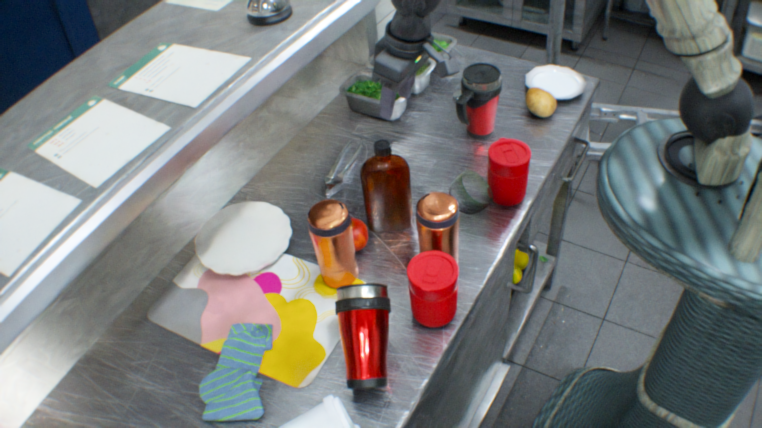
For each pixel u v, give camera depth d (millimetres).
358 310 995
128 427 997
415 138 1490
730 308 805
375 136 1505
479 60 1717
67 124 931
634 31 3543
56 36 2604
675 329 1040
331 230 1067
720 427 1124
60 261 735
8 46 2397
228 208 1323
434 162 1425
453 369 1317
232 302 1176
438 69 914
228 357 1080
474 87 1359
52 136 912
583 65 3296
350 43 1702
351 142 1495
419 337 1100
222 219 1311
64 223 771
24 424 999
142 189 831
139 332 1139
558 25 1991
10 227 771
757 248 770
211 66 1011
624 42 3455
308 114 1587
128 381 1063
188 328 1138
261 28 1095
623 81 3174
